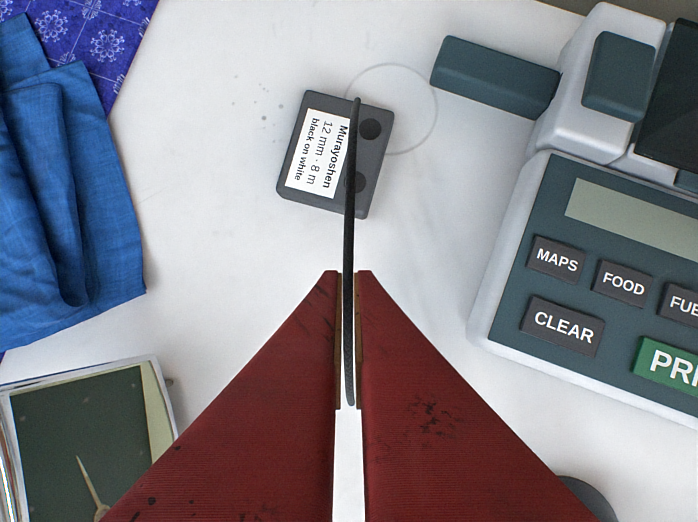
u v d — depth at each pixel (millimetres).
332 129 261
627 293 224
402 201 274
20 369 272
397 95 281
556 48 281
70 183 266
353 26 287
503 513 55
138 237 274
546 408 260
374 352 86
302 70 285
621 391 224
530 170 242
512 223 240
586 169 234
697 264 227
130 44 285
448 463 62
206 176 280
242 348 269
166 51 289
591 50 228
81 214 273
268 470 61
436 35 284
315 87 283
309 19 288
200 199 279
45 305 241
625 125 224
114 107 286
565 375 227
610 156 229
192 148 282
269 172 279
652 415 258
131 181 281
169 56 288
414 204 274
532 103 254
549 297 228
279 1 290
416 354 86
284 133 281
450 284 269
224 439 66
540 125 258
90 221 273
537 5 284
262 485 59
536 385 261
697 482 253
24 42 285
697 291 226
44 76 273
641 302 223
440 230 272
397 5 287
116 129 285
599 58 214
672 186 235
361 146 259
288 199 271
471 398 75
